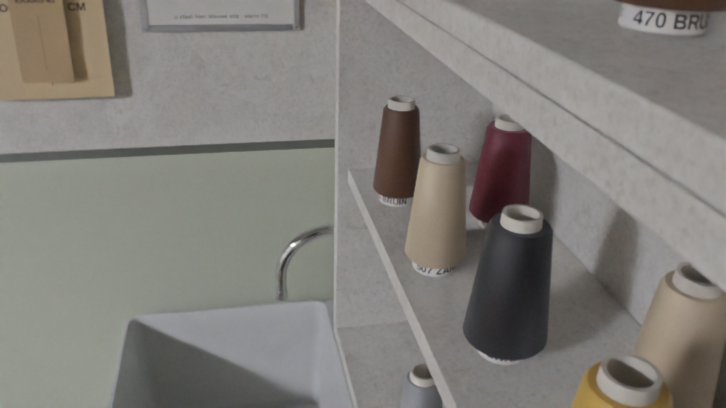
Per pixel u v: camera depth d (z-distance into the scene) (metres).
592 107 0.218
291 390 1.742
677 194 0.180
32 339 1.604
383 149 0.669
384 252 0.612
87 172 1.449
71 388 1.689
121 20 1.326
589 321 0.516
